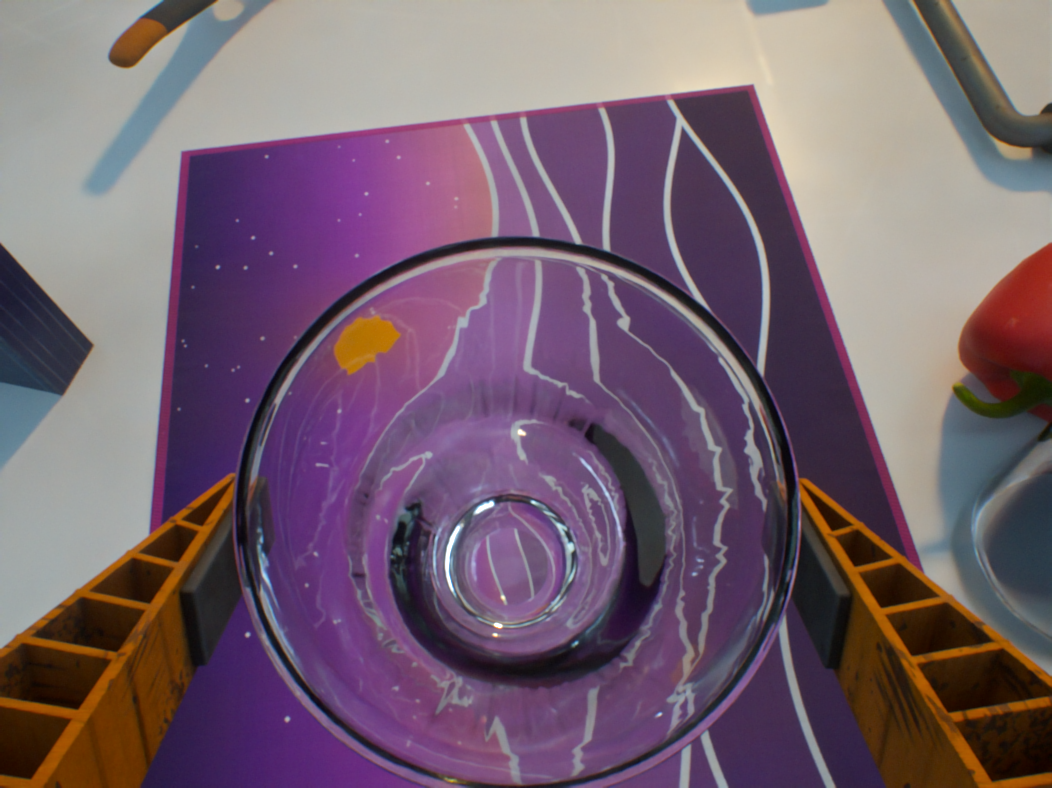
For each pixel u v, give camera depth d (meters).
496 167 0.460
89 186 0.463
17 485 0.382
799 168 0.455
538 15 0.516
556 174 0.456
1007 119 0.436
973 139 0.460
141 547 0.123
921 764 0.097
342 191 0.455
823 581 0.123
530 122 0.474
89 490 0.380
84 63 0.508
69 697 0.105
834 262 0.426
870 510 0.364
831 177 0.451
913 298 0.415
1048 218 0.435
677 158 0.459
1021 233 0.431
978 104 0.448
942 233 0.432
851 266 0.424
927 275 0.421
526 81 0.490
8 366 0.386
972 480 0.370
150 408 0.399
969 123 0.466
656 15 0.513
